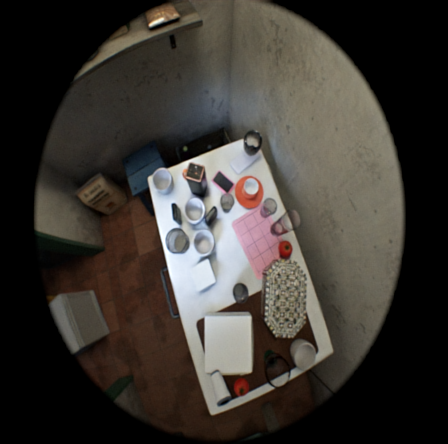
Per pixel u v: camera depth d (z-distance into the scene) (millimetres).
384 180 358
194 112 1316
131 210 1651
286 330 574
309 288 679
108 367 1345
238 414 1268
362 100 348
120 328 1424
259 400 1293
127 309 1460
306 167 671
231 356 583
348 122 417
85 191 1276
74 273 1523
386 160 336
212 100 1280
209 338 598
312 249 799
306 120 583
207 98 1246
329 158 533
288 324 577
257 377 609
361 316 549
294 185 801
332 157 519
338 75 390
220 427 1240
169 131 1383
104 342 1394
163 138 1423
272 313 587
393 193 339
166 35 585
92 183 1280
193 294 681
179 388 1321
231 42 932
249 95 966
